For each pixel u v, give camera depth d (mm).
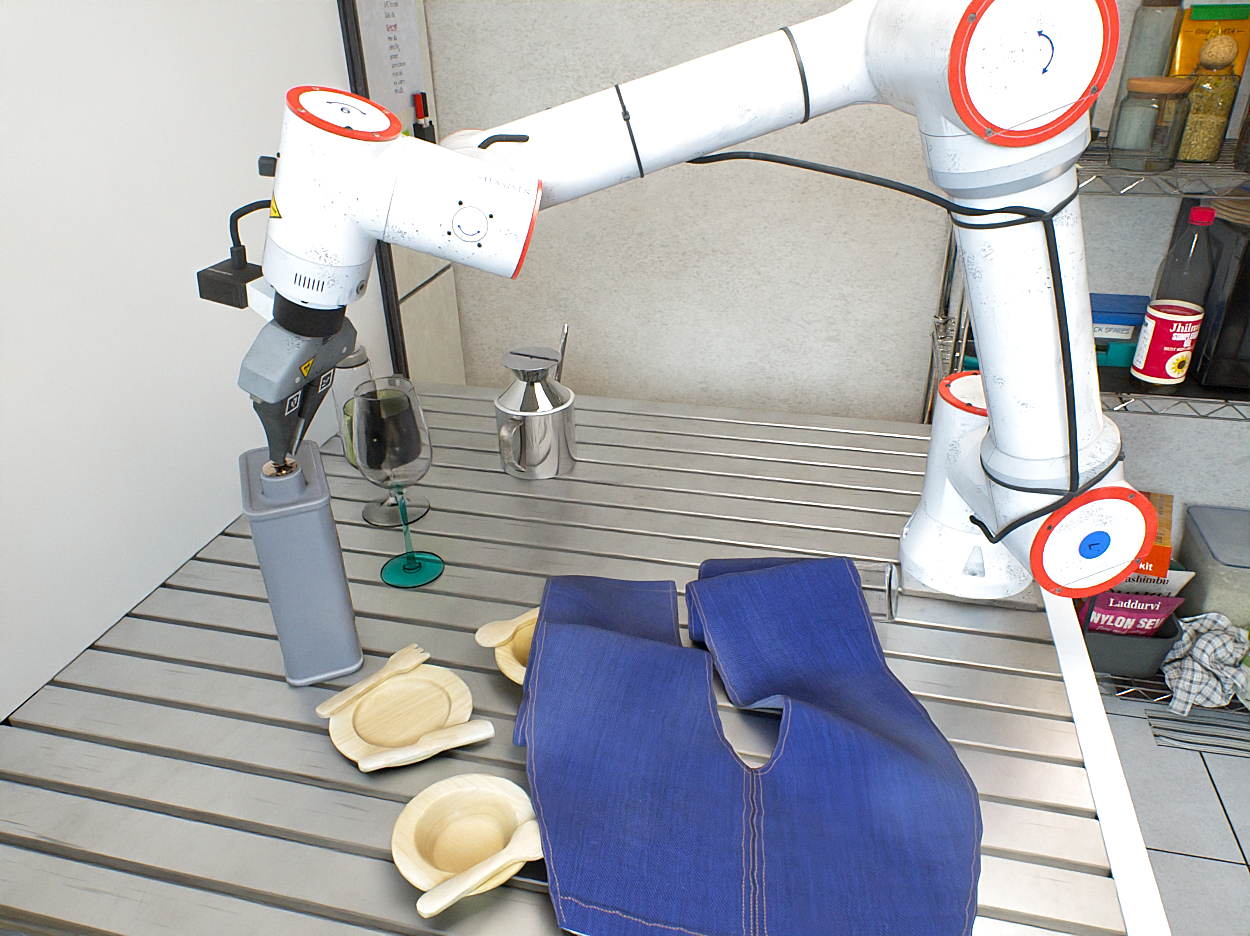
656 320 2058
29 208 845
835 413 2066
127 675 926
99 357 942
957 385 973
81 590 949
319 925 679
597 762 772
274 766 816
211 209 1083
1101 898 686
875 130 1770
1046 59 605
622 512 1184
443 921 680
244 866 725
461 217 660
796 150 1820
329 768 812
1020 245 685
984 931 664
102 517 967
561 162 751
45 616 908
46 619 910
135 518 1014
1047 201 667
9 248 829
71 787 803
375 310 1484
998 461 813
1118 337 1677
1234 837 1604
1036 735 831
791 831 740
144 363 1004
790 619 904
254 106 1141
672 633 960
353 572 1077
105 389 954
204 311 1089
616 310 2069
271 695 896
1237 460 1911
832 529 1142
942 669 911
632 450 1336
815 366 2024
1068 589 831
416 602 1024
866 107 1754
